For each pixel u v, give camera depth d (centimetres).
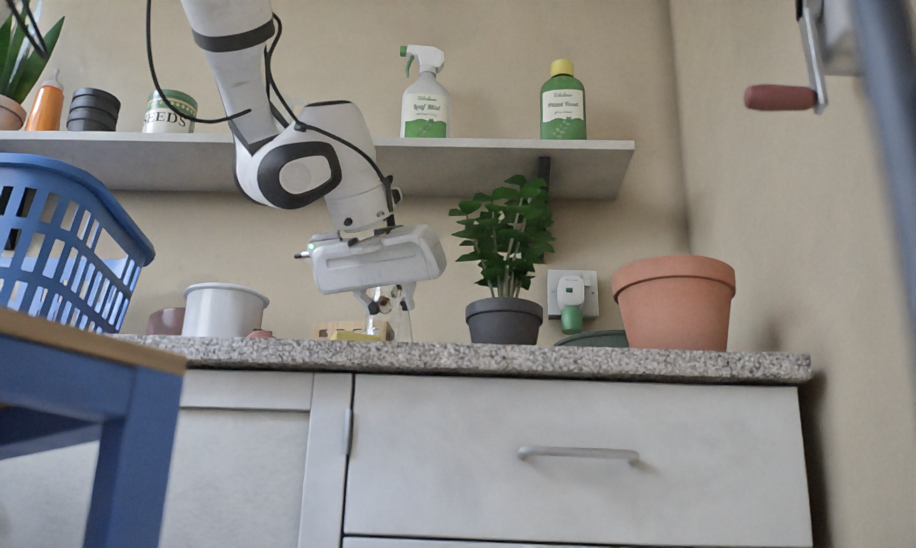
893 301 84.8
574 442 99.6
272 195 116.6
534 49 184.1
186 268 167.1
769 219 121.6
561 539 95.5
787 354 100.4
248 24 111.7
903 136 23.4
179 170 165.0
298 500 98.9
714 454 98.5
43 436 70.8
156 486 61.6
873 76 24.6
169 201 172.8
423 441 100.2
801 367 99.7
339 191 121.5
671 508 96.4
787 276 114.2
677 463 98.3
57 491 100.1
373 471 99.0
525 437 100.0
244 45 113.0
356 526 96.8
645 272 111.2
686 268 109.5
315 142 117.9
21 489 100.3
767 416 100.0
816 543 101.3
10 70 173.0
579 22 186.4
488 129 176.9
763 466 97.8
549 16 187.2
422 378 103.1
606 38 184.5
